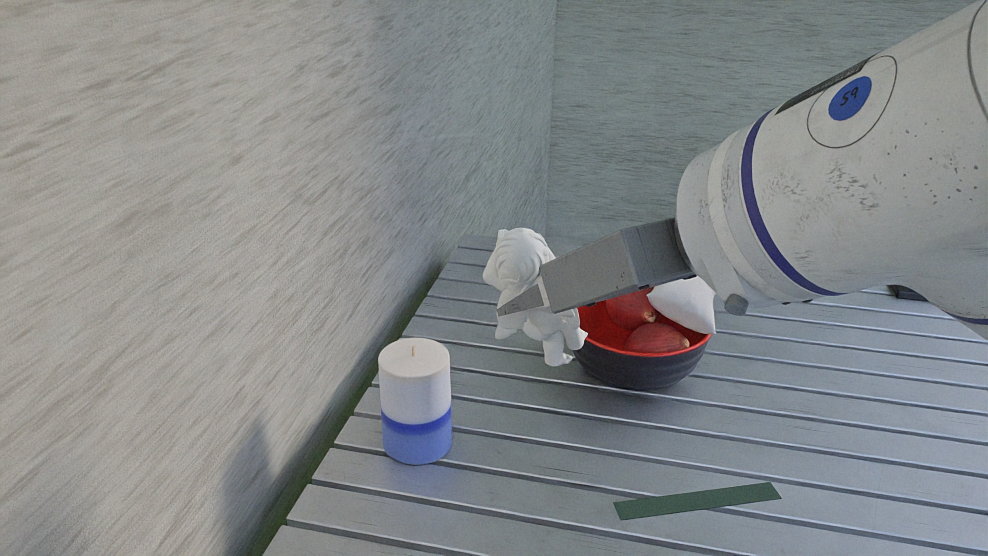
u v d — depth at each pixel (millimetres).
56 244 479
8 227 442
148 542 610
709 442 847
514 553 705
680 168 2428
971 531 736
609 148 2450
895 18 2099
